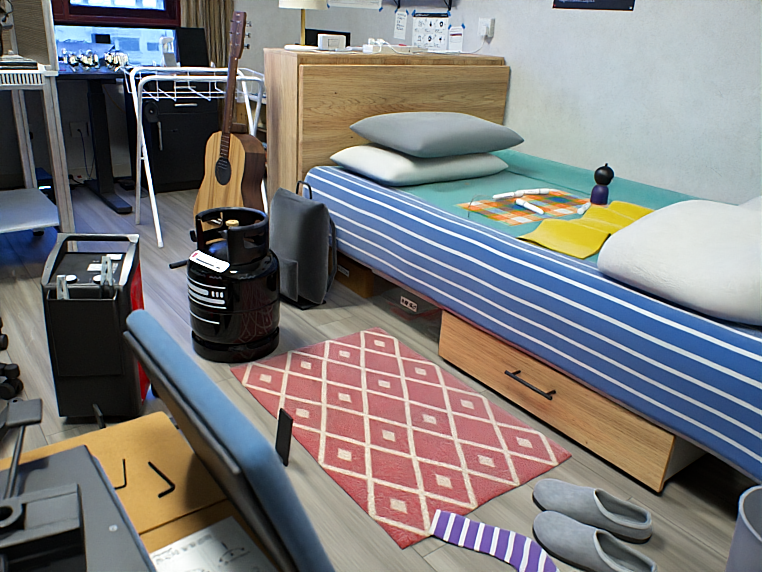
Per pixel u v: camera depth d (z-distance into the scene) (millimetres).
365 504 1525
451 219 2098
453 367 2162
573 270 1725
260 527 804
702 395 1444
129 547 854
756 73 2332
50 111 2396
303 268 2448
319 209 2374
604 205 2386
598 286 1652
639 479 1635
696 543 1476
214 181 2722
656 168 2706
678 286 1486
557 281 1732
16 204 2786
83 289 1604
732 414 1399
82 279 1626
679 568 1404
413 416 1873
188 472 1106
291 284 2465
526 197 2433
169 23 4133
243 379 2008
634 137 2759
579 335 1686
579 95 2934
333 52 2650
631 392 1595
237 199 2628
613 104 2808
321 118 2652
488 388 2050
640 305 1561
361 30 4113
